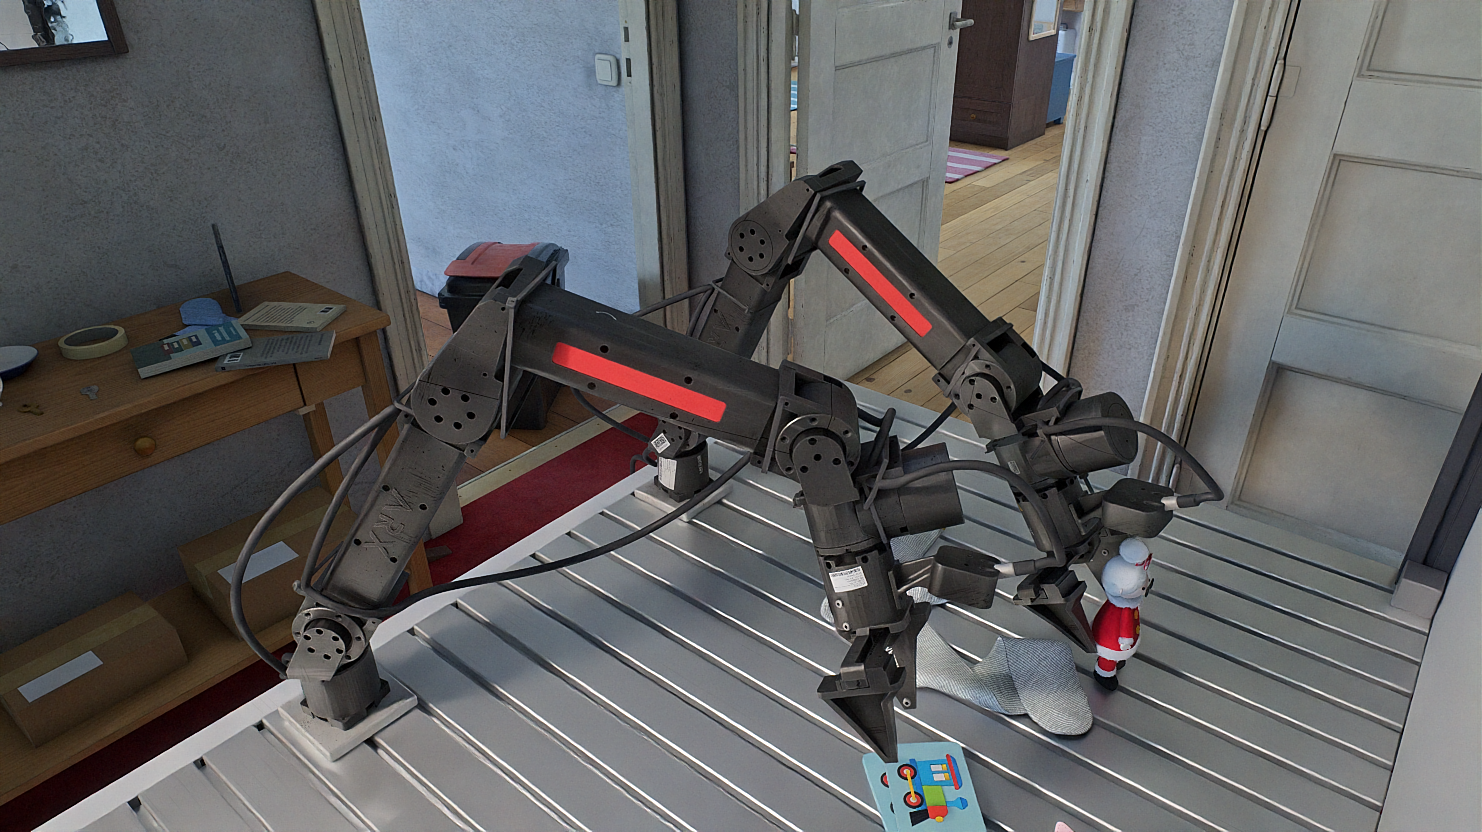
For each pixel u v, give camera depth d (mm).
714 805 762
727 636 934
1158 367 2003
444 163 3351
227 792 790
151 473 1796
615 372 641
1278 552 1053
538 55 2823
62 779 1721
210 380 1452
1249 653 909
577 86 2768
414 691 872
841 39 2487
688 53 2508
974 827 729
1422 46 1549
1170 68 1785
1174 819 748
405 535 719
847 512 688
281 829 745
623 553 1051
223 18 1653
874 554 695
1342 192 1700
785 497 1147
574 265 3105
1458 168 1570
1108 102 1858
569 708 853
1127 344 2049
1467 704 551
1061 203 2005
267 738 840
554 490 2538
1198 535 1074
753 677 885
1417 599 948
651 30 2412
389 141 3522
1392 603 965
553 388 2960
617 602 984
